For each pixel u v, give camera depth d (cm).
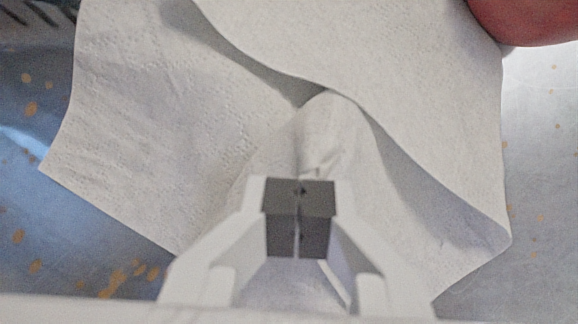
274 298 14.7
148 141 15.2
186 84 13.3
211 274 6.7
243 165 13.9
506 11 13.7
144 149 15.4
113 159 16.0
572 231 18.9
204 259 7.0
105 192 16.4
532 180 18.5
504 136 18.3
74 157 16.1
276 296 14.7
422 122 15.1
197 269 6.8
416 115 15.0
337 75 13.3
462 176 15.1
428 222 18.0
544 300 19.2
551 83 18.1
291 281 14.3
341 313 14.3
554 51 18.0
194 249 7.2
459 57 15.7
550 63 18.0
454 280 18.7
